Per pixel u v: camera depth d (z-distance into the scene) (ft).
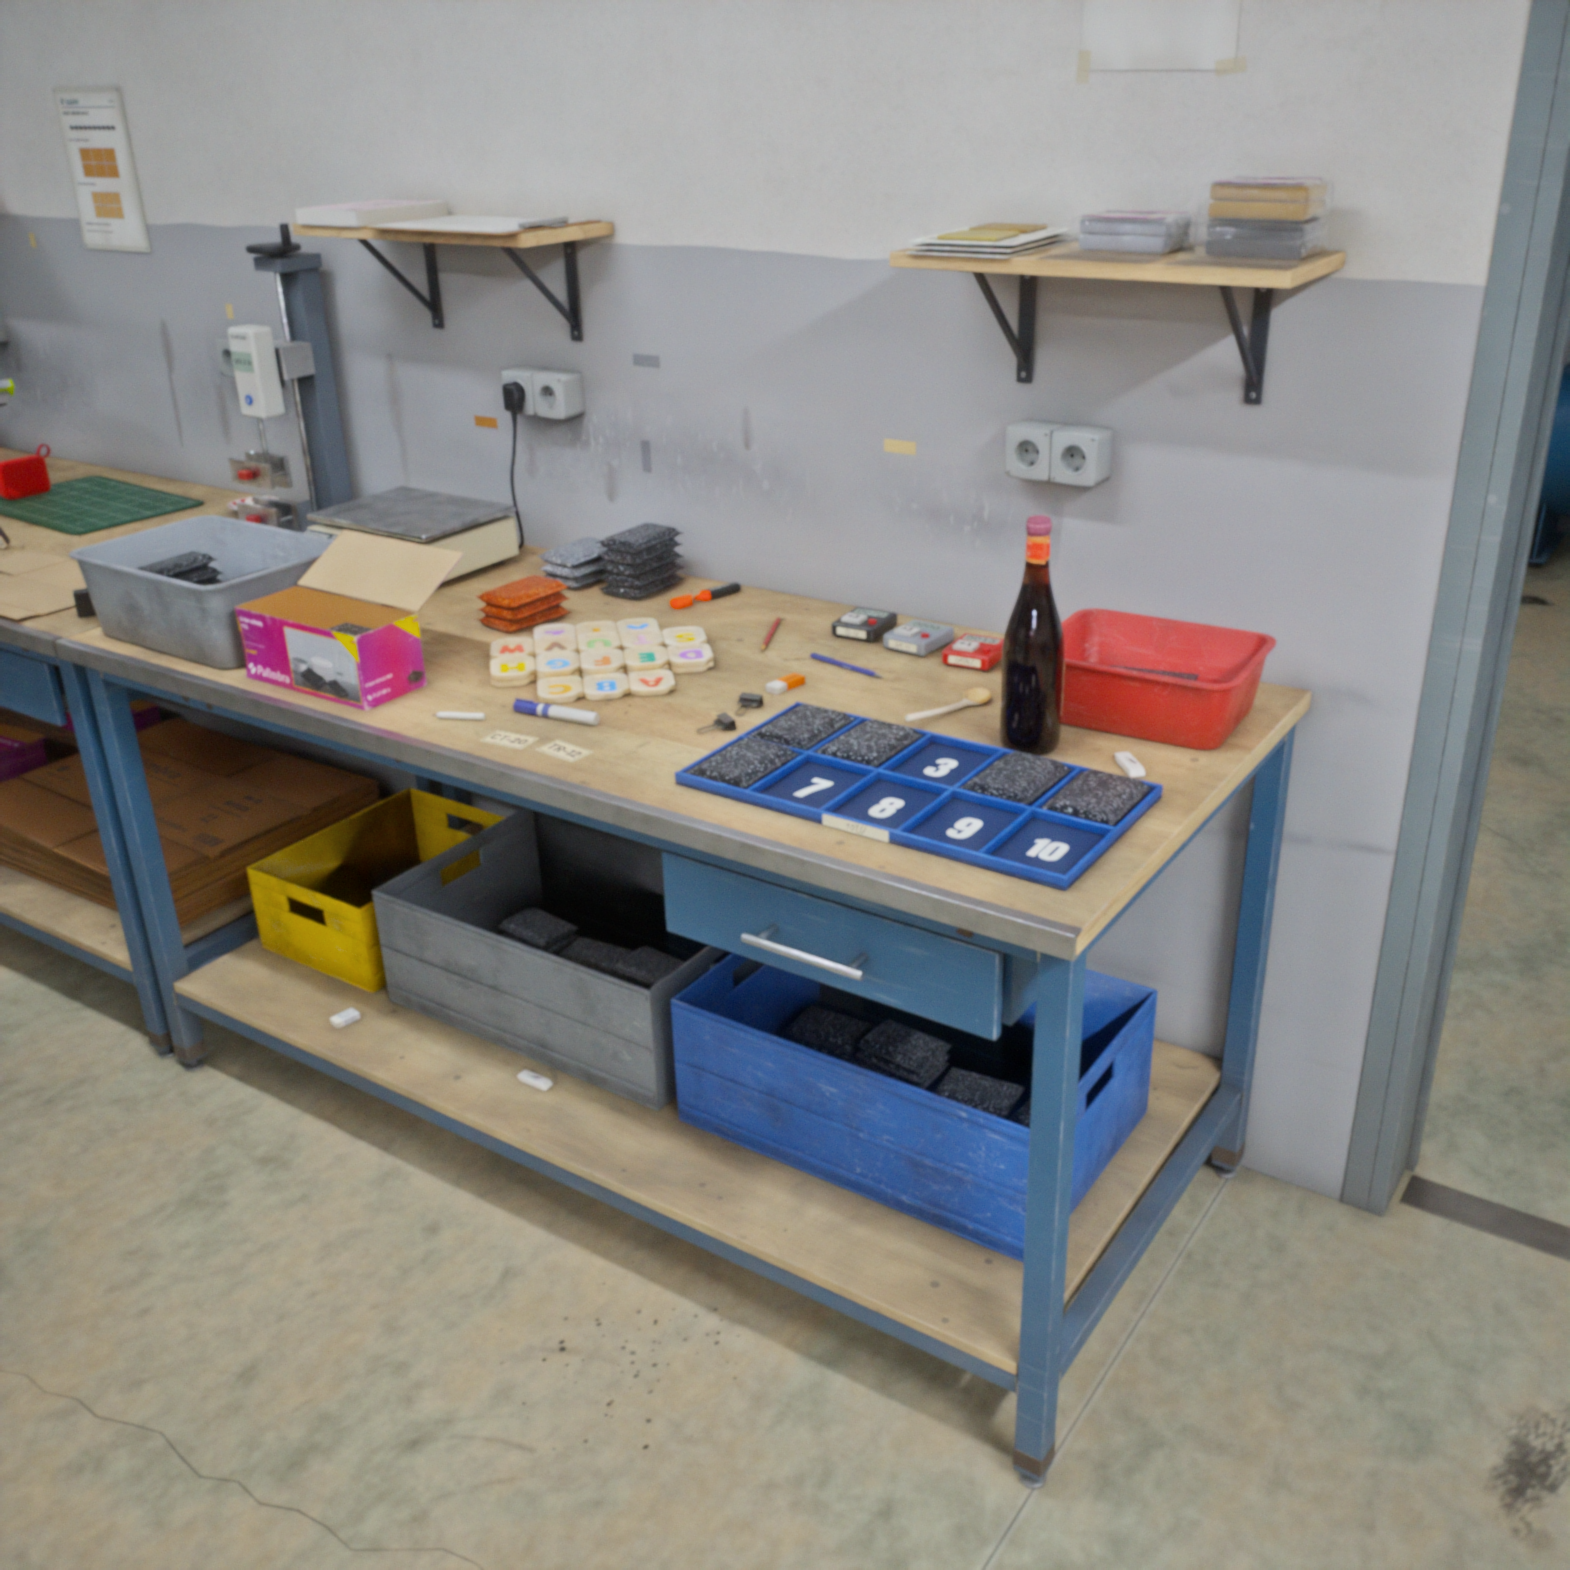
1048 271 6.385
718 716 6.920
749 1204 7.215
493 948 8.138
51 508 10.712
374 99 9.043
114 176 10.580
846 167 7.520
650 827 6.171
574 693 7.233
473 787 6.884
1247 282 5.957
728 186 7.928
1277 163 6.423
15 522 10.446
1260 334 6.692
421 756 6.824
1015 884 5.550
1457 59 5.927
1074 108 6.805
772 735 6.638
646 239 8.332
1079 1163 7.034
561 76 8.253
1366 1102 7.796
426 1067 8.268
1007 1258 6.851
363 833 9.914
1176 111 6.570
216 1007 8.916
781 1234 7.025
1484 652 6.753
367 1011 8.776
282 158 9.641
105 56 10.208
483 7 8.371
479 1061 8.307
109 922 9.772
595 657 7.599
